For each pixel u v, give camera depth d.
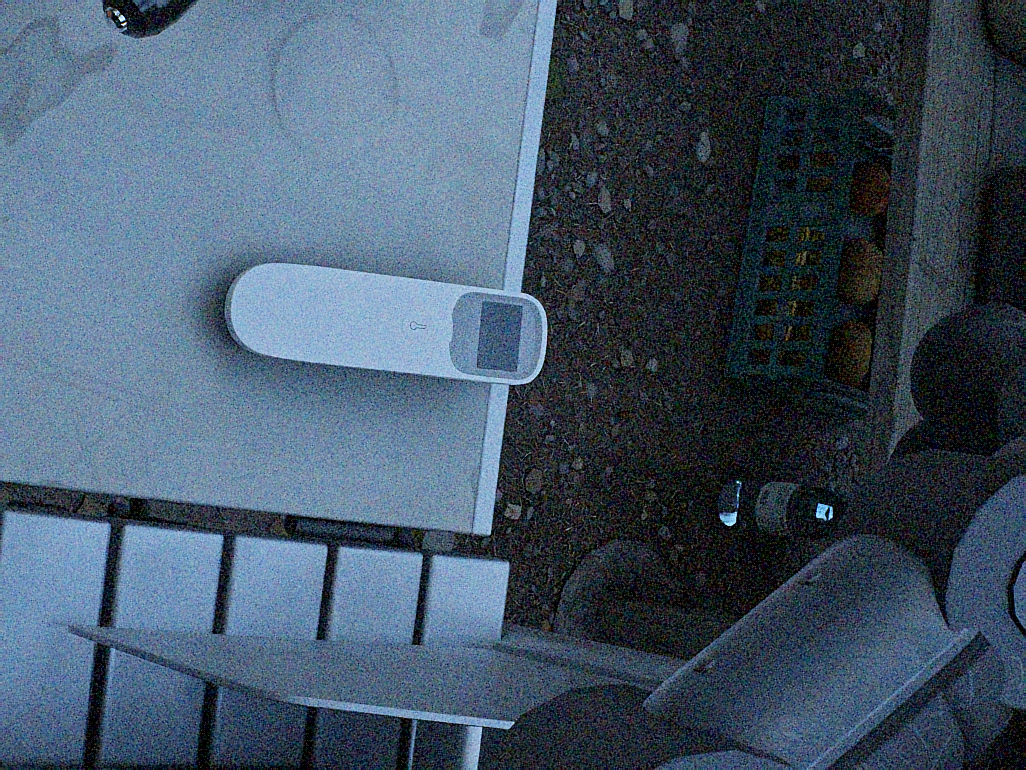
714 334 2.027
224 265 0.639
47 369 0.590
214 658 0.552
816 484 2.172
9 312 0.580
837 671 0.115
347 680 0.543
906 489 0.127
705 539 2.032
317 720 0.674
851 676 0.115
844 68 2.189
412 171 0.698
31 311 0.585
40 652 0.590
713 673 0.119
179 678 0.629
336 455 0.677
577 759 0.115
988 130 1.704
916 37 1.642
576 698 0.127
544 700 0.557
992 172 1.711
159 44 0.616
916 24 1.644
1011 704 0.118
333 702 0.491
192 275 0.629
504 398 0.734
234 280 0.627
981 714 0.117
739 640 0.121
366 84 0.680
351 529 0.691
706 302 2.019
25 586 0.585
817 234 2.083
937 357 0.173
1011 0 1.658
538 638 0.724
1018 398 0.162
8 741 0.582
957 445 0.172
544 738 0.122
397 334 0.652
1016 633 0.118
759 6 2.063
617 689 0.129
